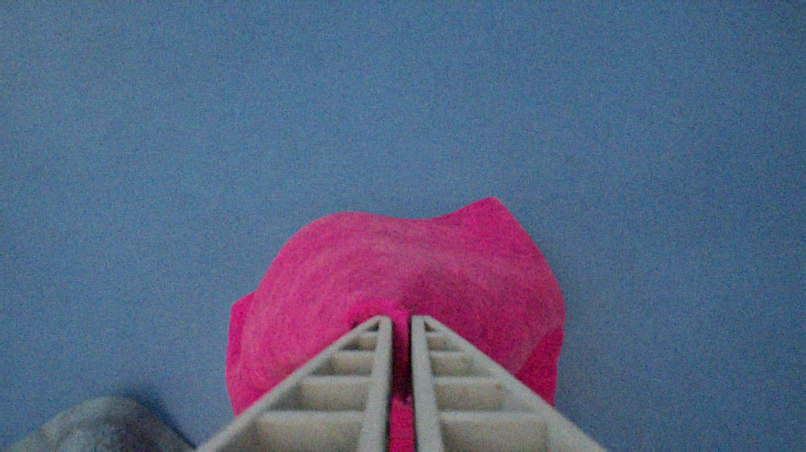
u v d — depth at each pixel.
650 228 0.260
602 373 0.245
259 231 0.265
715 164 0.267
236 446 0.078
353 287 0.163
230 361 0.243
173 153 0.276
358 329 0.136
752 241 0.257
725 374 0.243
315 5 0.295
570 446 0.077
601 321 0.250
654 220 0.261
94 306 0.258
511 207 0.265
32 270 0.263
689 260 0.256
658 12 0.289
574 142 0.272
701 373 0.244
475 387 0.099
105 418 0.221
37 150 0.278
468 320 0.179
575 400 0.242
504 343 0.190
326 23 0.292
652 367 0.245
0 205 0.271
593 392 0.243
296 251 0.217
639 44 0.284
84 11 0.298
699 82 0.278
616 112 0.275
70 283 0.261
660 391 0.242
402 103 0.280
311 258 0.203
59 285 0.261
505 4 0.292
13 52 0.292
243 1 0.297
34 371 0.251
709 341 0.247
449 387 0.099
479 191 0.267
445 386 0.099
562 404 0.242
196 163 0.274
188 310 0.256
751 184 0.264
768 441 0.236
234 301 0.257
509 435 0.083
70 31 0.295
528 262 0.232
